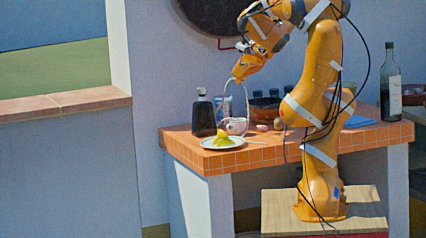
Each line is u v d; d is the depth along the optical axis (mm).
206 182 3928
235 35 4259
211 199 3934
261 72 4407
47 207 4197
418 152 4748
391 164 4176
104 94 4267
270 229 3518
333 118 3571
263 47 3889
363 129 4091
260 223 4539
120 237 4328
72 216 4240
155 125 4289
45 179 4172
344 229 3480
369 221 3531
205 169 3884
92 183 4243
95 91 4328
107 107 4188
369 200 3731
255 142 3986
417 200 4795
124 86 4298
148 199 4339
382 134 4107
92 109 4168
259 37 3866
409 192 4439
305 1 3470
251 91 4407
